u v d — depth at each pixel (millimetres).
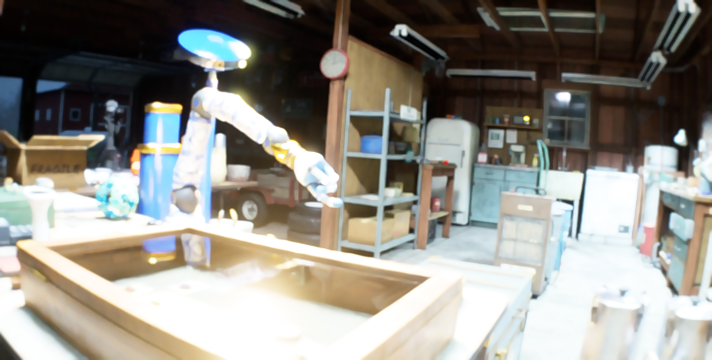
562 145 6223
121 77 9453
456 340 650
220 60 1617
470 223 6491
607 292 947
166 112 1620
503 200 3273
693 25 3773
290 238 4444
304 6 5537
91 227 1181
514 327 1678
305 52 7959
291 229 4541
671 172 4958
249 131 1327
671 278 3144
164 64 8530
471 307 805
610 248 5117
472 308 799
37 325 510
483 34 6571
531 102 6559
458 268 1998
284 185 5217
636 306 836
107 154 3042
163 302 657
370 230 4042
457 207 6358
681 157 5363
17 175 1722
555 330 2513
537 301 3093
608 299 893
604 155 6044
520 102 6642
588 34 5718
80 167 1989
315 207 4432
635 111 5698
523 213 3183
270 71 8879
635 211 5820
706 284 2396
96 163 3045
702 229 2676
